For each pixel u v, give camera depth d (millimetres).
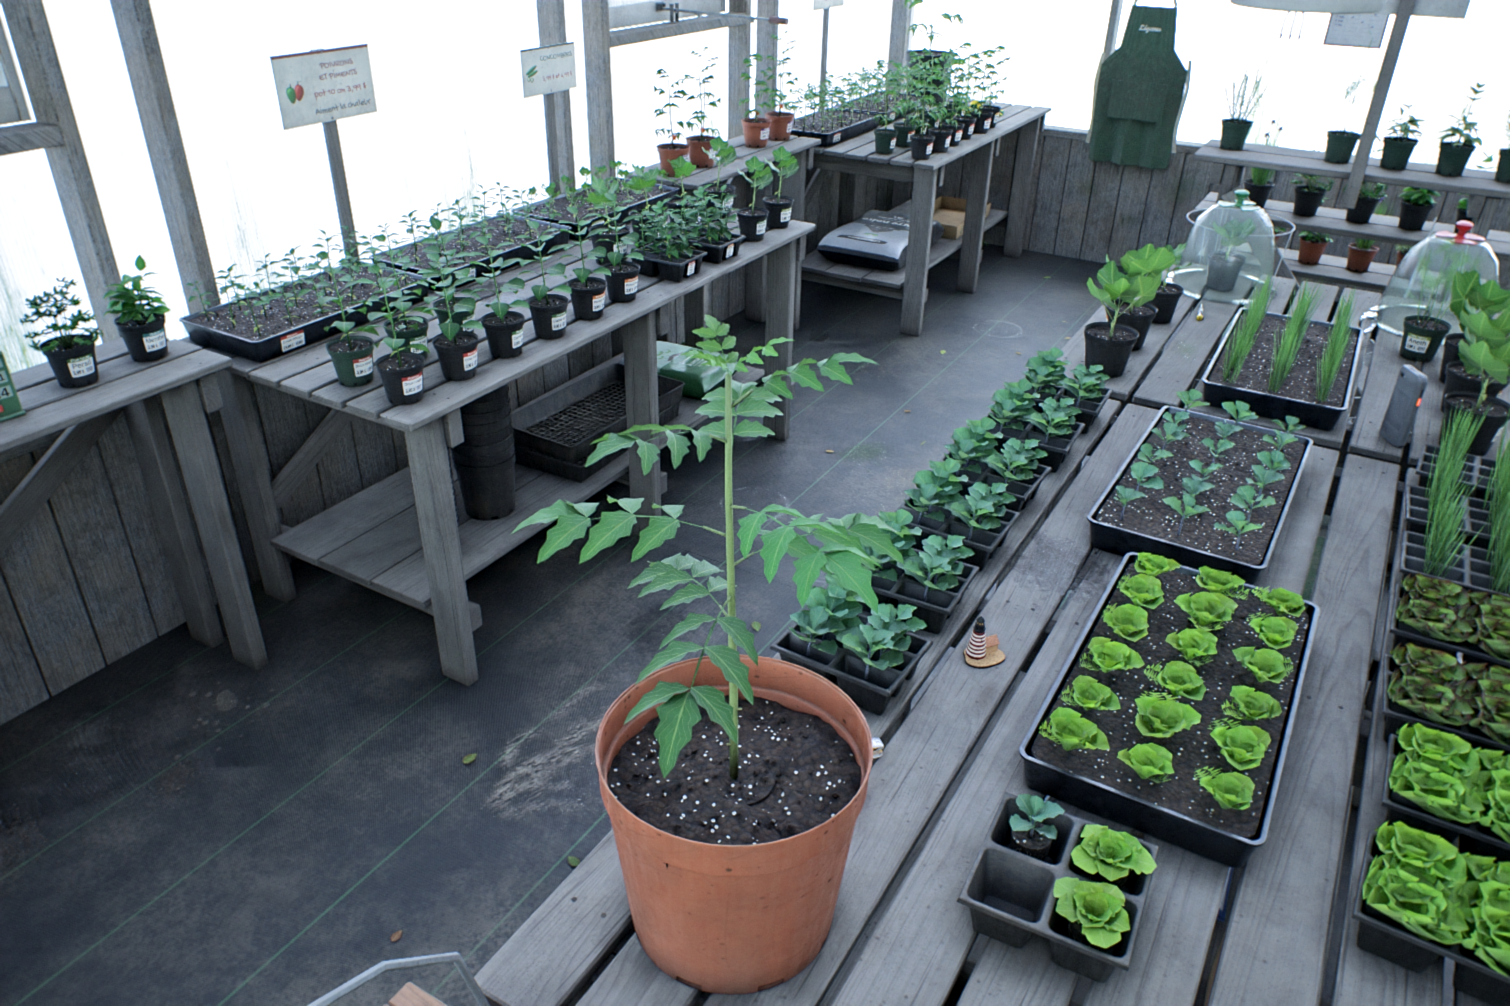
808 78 5112
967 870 1227
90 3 2332
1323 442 2214
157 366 2306
